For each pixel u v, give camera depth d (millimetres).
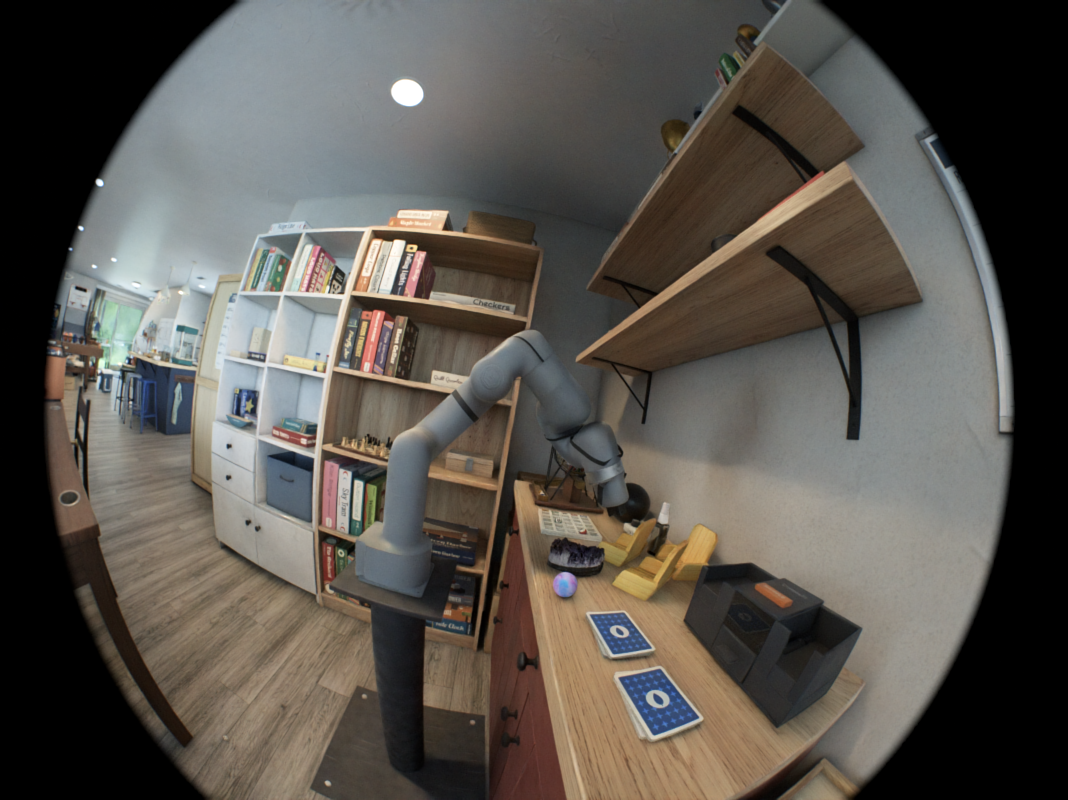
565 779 122
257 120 579
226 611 682
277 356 1161
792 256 227
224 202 1130
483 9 369
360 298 1171
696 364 734
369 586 436
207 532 1065
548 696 222
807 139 204
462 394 620
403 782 398
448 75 669
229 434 1044
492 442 1527
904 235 112
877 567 158
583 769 118
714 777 83
